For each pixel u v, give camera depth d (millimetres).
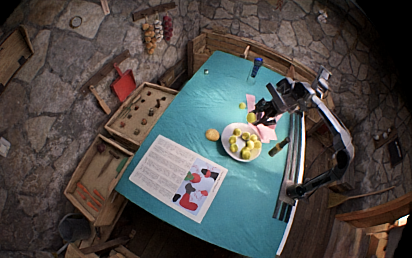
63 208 869
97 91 833
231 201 630
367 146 833
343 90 992
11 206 328
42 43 253
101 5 389
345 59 633
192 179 675
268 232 560
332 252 972
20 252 304
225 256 1191
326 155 1590
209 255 1204
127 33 742
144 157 721
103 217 829
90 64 650
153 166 702
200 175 682
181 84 2070
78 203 843
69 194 849
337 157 270
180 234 1298
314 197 1360
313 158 1577
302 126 801
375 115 616
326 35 611
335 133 270
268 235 554
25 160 445
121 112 1135
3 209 250
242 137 748
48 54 336
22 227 405
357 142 1092
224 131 724
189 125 792
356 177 993
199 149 734
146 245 1248
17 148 369
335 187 1255
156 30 908
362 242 790
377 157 587
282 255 1126
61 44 371
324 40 692
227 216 604
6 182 299
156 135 771
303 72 1257
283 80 409
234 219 597
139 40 890
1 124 217
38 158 551
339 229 1098
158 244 1255
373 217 505
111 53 747
